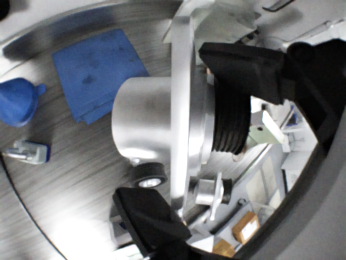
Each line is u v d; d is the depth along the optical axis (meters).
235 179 0.343
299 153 1.927
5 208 0.123
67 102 0.204
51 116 0.196
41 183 0.175
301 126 1.804
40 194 0.170
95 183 0.217
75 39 0.220
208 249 0.389
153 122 0.061
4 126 0.150
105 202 0.219
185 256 0.051
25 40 0.134
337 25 0.600
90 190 0.212
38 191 0.170
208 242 0.392
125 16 0.241
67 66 0.207
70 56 0.209
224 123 0.077
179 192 0.057
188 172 0.065
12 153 0.106
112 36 0.245
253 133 0.357
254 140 0.390
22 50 0.146
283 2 0.344
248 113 0.074
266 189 1.742
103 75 0.234
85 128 0.221
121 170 0.238
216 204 0.228
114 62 0.244
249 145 0.377
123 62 0.251
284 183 2.007
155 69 0.284
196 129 0.052
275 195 1.862
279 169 1.945
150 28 0.290
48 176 0.183
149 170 0.206
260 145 0.402
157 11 0.268
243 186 1.529
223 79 0.073
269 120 0.308
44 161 0.171
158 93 0.063
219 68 0.063
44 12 0.126
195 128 0.052
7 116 0.131
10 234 0.113
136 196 0.072
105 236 0.207
